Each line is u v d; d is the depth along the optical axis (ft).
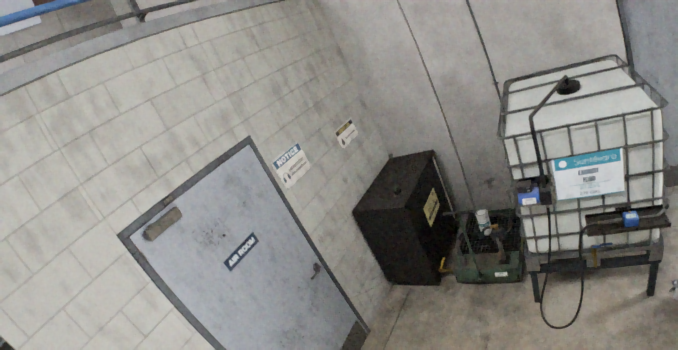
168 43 5.781
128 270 4.634
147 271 4.873
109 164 4.652
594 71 6.536
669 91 7.015
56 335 3.475
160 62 5.613
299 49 9.071
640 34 6.750
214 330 5.665
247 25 7.570
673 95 6.998
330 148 9.549
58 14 12.457
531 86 7.487
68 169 4.083
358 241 9.944
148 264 4.913
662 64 6.793
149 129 5.324
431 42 9.361
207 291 5.735
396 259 9.994
